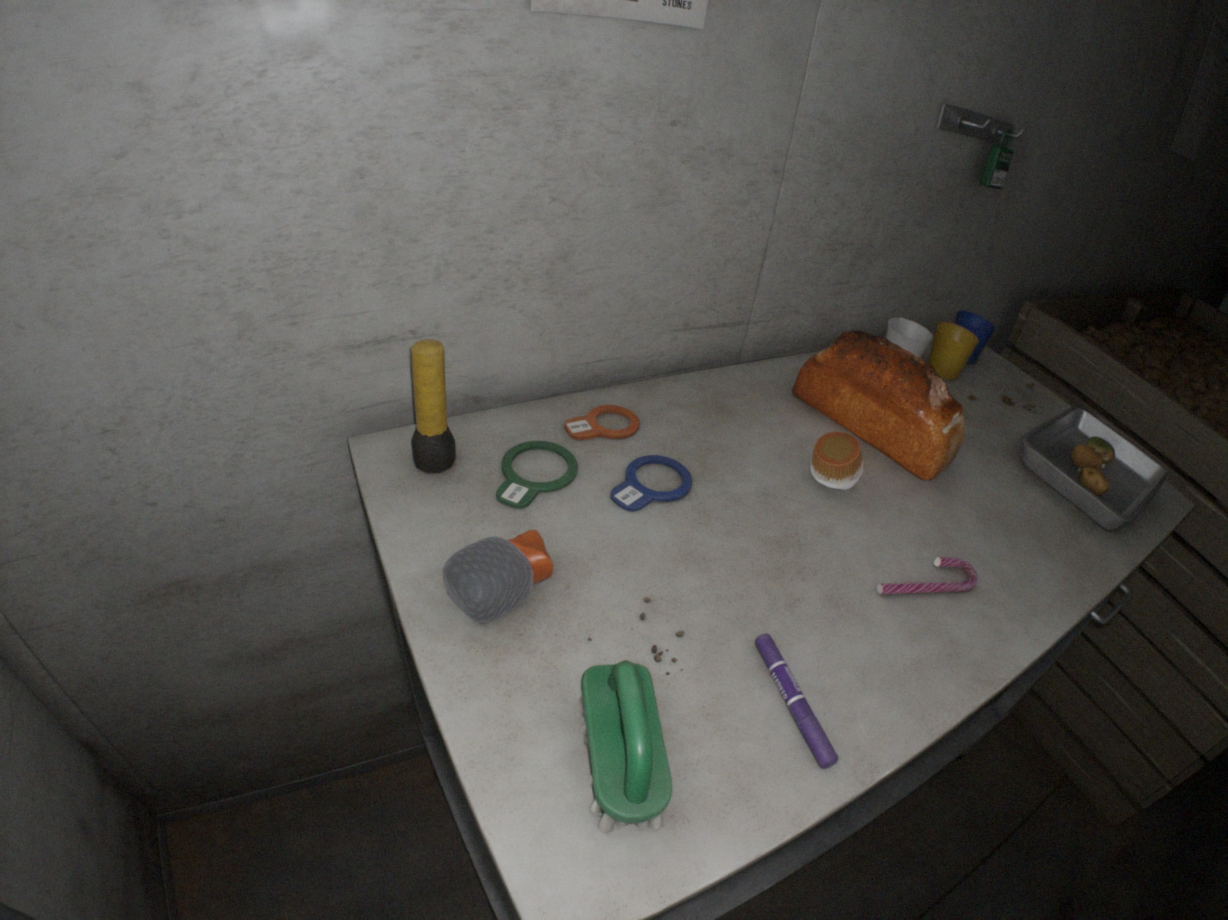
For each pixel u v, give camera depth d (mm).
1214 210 1802
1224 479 953
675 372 968
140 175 470
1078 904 1084
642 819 404
